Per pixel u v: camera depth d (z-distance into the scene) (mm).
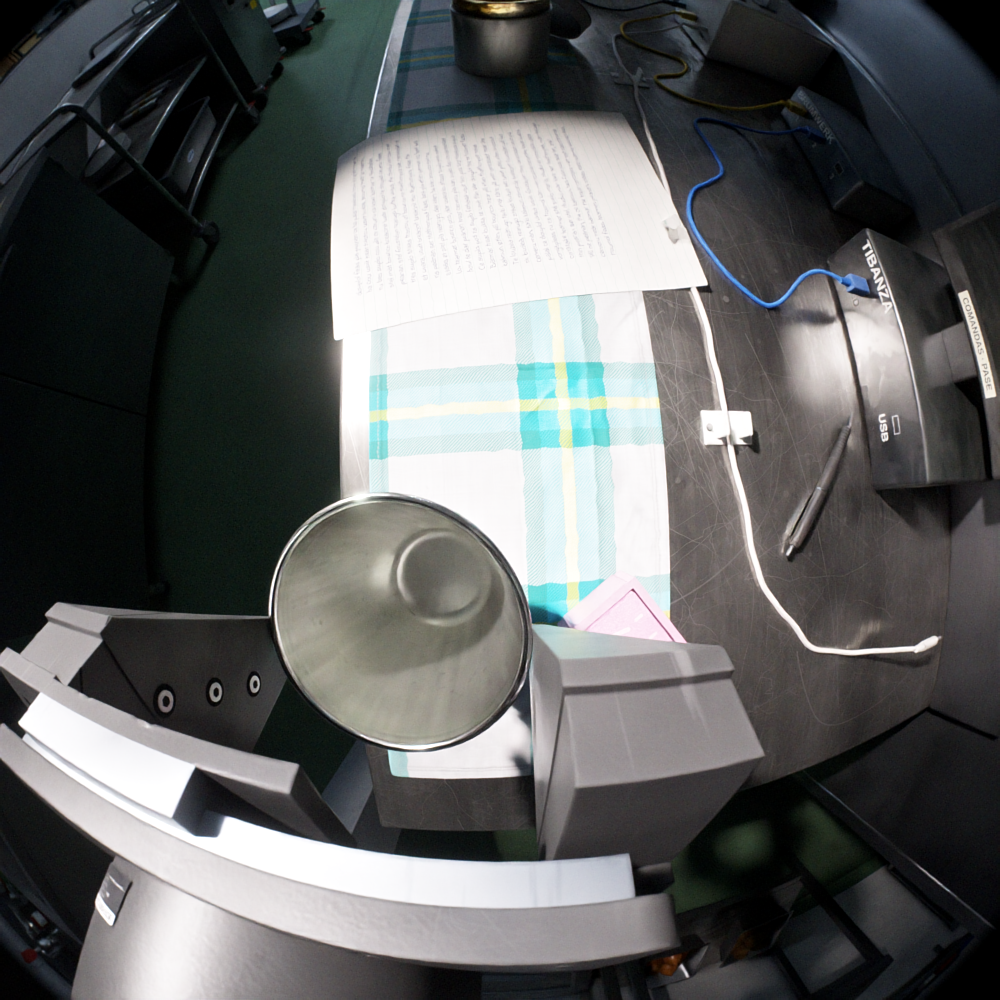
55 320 611
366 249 282
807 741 265
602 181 281
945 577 266
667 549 272
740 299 278
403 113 287
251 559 1182
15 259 411
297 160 1230
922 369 204
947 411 202
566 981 913
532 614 272
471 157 283
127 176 687
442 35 293
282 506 1186
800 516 272
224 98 1077
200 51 732
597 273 278
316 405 1193
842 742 264
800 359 275
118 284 824
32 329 537
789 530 272
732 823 1126
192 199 1013
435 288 280
